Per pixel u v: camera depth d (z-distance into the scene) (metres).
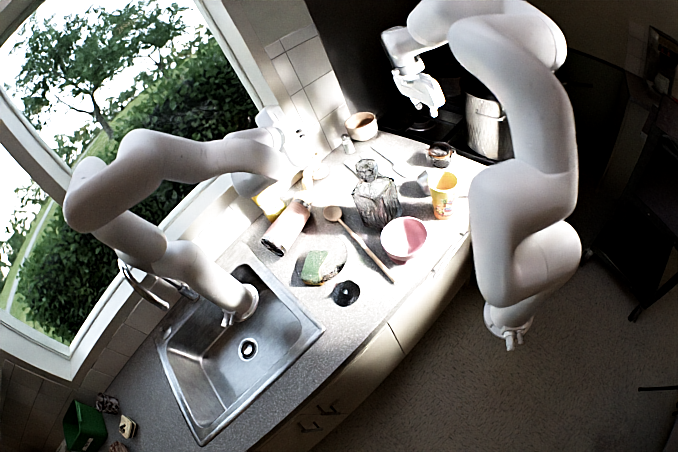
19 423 0.412
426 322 1.163
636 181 0.629
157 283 0.819
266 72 0.726
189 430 0.604
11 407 0.386
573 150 0.202
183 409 0.647
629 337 0.845
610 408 0.714
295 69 0.778
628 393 0.687
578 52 1.059
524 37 0.185
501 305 0.309
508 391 1.068
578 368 0.944
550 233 0.284
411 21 0.340
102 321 0.749
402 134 0.996
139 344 0.853
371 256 0.723
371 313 0.649
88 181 0.271
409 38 0.457
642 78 0.680
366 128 0.956
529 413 0.952
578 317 1.085
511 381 1.089
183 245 0.557
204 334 0.918
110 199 0.302
